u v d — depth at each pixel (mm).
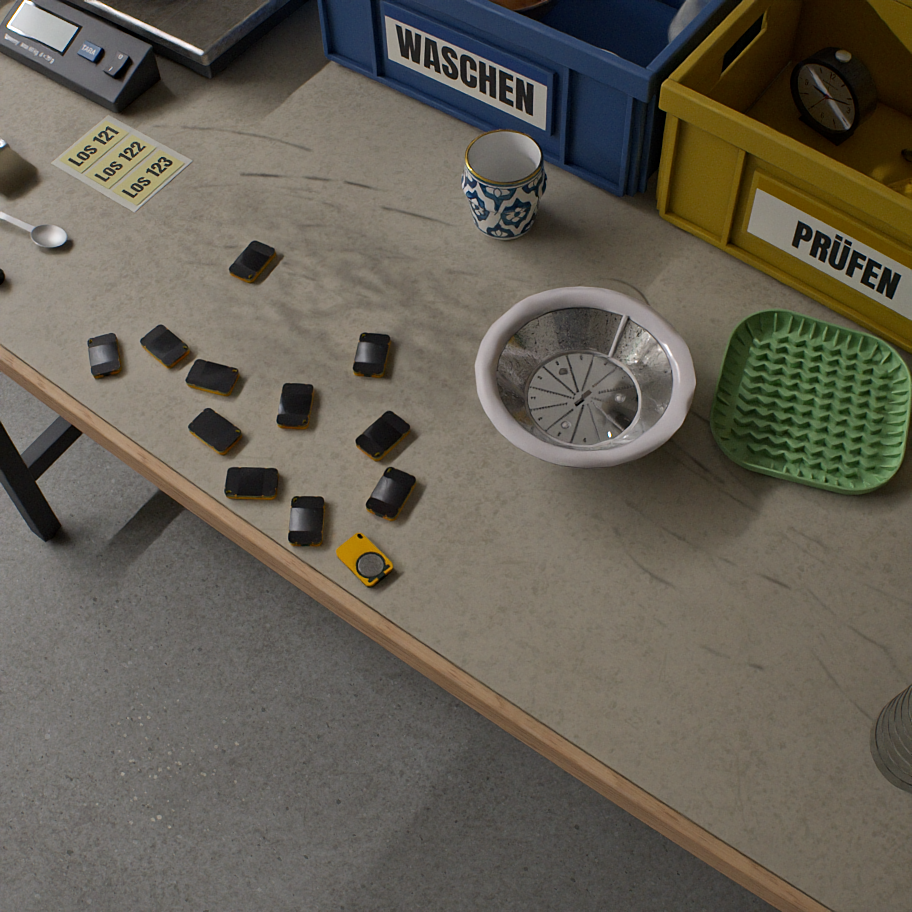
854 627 957
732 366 1090
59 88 1323
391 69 1272
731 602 973
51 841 1754
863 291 1069
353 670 1890
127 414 1087
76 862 1737
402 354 1110
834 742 908
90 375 1111
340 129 1265
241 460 1058
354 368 1096
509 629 968
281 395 1084
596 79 1089
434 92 1257
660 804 890
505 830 1751
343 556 1000
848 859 859
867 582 977
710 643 956
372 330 1126
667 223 1183
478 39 1152
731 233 1138
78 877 1724
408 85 1275
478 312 1132
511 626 970
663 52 1067
